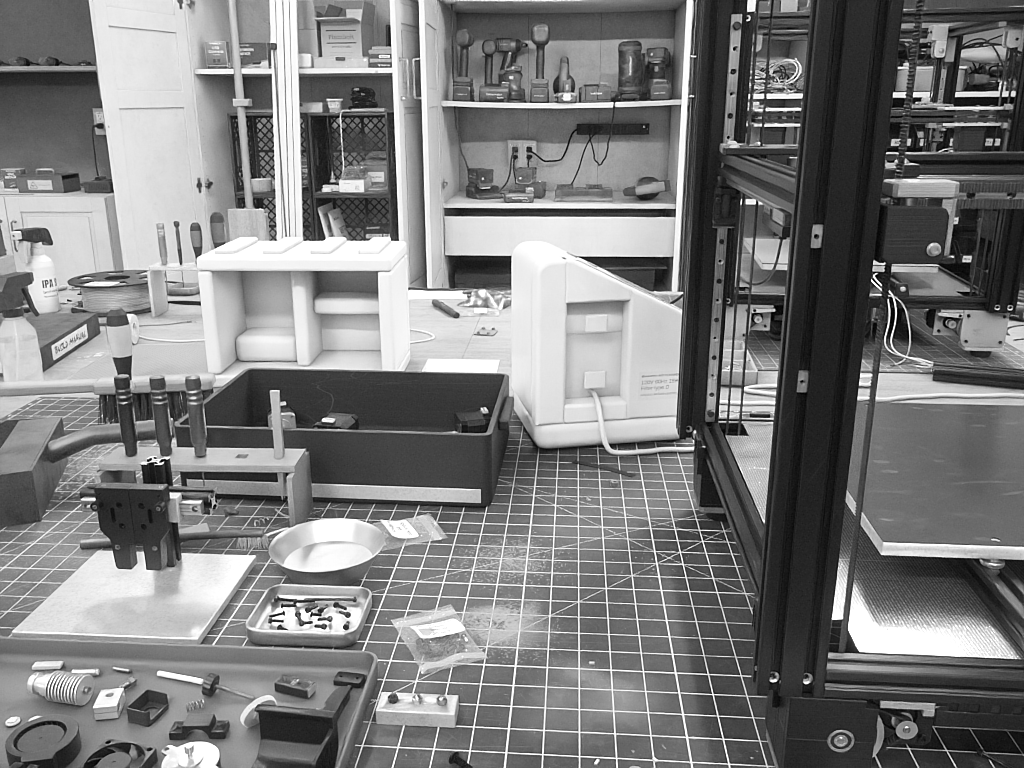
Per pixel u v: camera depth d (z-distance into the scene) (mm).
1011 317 1861
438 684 710
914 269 1636
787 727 564
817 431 507
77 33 4244
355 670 718
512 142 4163
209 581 842
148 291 1997
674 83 3978
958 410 884
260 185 3838
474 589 847
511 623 792
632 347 1141
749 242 1906
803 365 503
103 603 807
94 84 4306
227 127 4050
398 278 1454
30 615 789
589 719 669
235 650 723
